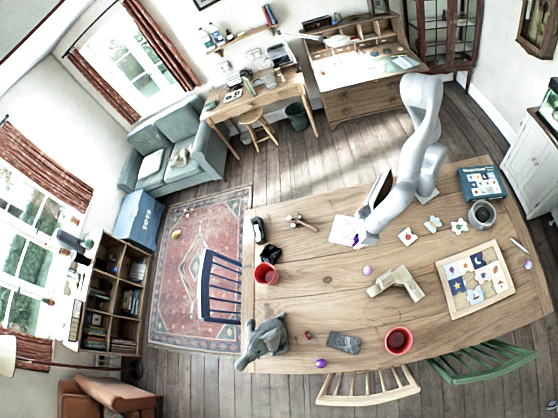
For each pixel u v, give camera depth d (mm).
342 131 2451
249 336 801
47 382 1056
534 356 395
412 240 944
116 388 1374
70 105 1986
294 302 1011
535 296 567
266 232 1261
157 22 1733
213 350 1707
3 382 677
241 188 2543
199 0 1614
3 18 178
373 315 856
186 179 2561
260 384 1446
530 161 1111
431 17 1638
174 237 2500
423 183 937
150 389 1650
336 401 626
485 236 805
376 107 2230
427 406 964
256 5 1721
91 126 2295
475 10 1317
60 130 1858
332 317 915
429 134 515
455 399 906
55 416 934
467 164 1003
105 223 2336
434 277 830
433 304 776
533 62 947
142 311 2127
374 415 1067
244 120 2406
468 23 1419
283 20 1863
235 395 1444
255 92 2017
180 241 2480
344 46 1906
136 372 1757
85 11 1406
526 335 876
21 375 863
